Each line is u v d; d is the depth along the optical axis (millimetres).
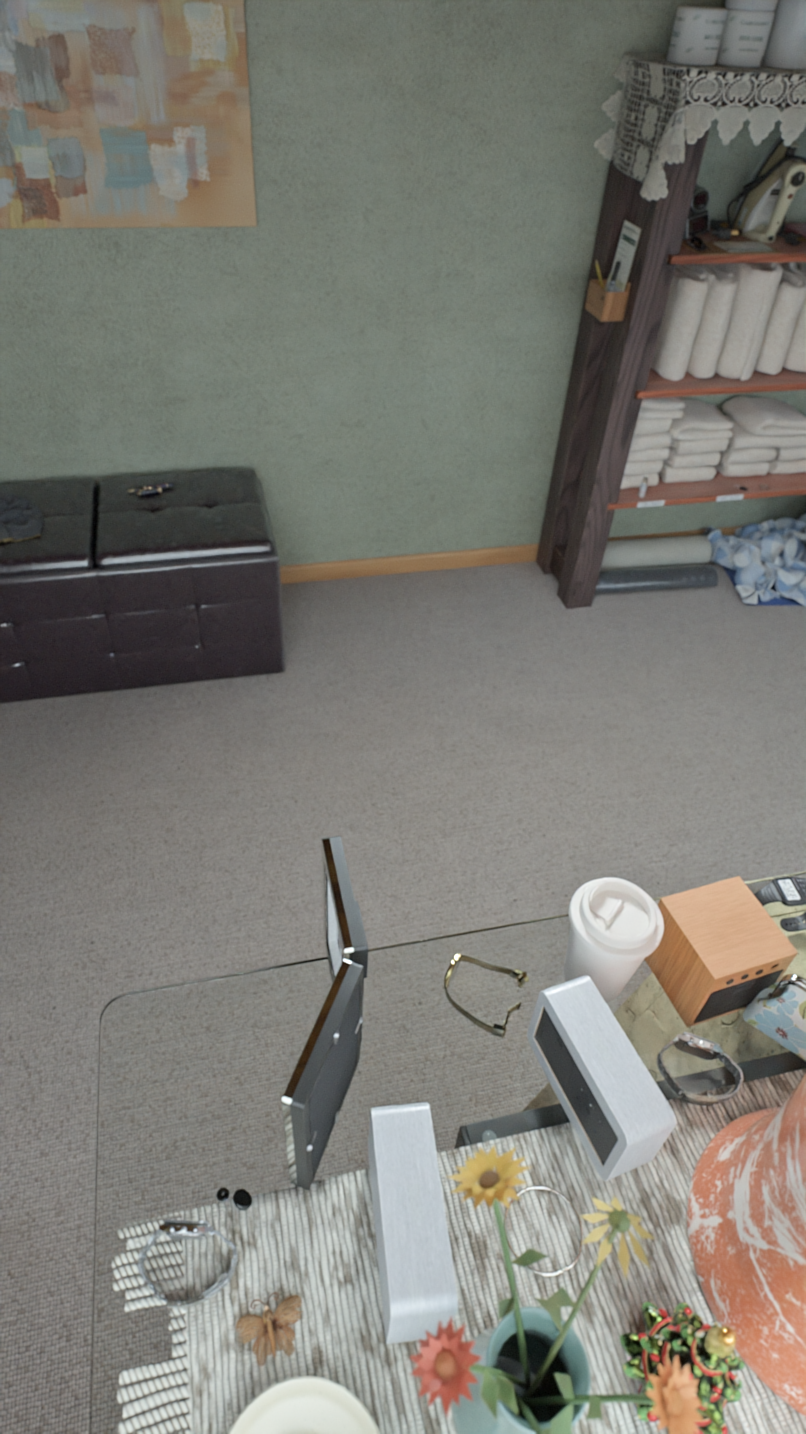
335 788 2140
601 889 855
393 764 2212
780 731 2372
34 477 2395
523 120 2075
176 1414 638
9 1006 1674
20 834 1989
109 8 1739
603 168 2188
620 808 2132
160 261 2103
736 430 2645
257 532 2189
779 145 2105
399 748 2256
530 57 1991
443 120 2037
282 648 2386
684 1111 820
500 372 2497
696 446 2553
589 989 802
